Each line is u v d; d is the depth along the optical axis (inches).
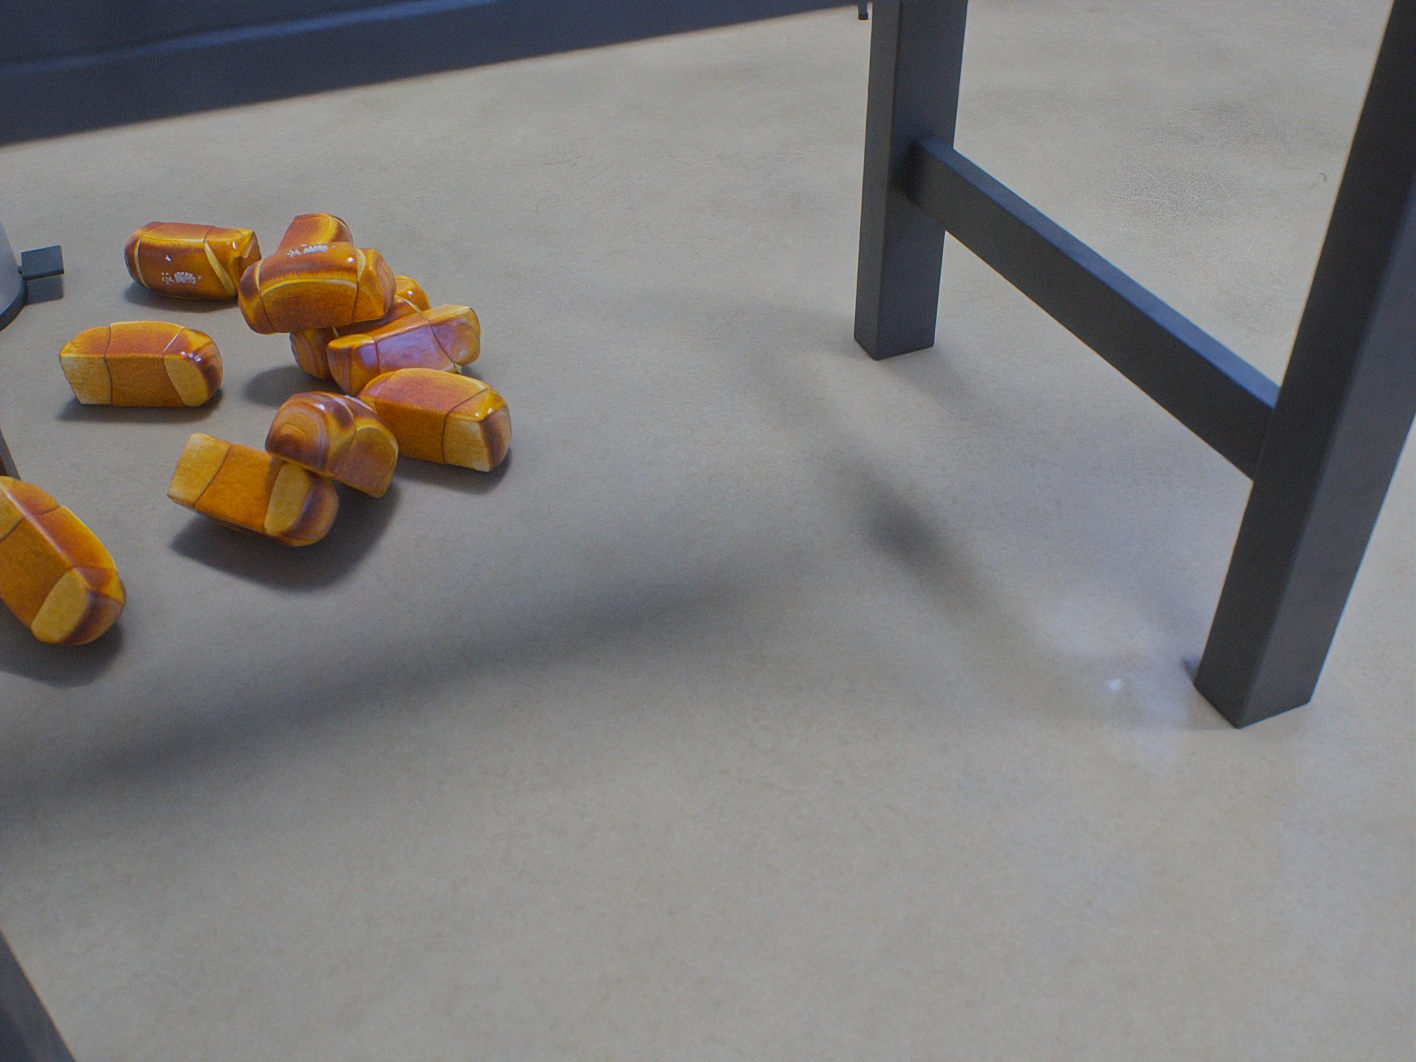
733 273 70.75
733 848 42.54
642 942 39.98
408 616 51.01
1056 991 38.51
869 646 49.35
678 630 50.17
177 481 53.53
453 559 53.50
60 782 45.07
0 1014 31.17
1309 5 100.41
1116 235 73.25
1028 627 49.96
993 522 54.68
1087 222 74.46
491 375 63.67
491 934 40.28
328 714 47.23
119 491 57.28
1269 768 44.63
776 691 47.70
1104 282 47.97
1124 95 87.97
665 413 61.01
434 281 70.66
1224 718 46.35
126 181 80.64
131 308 69.08
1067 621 50.17
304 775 45.12
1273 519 41.50
